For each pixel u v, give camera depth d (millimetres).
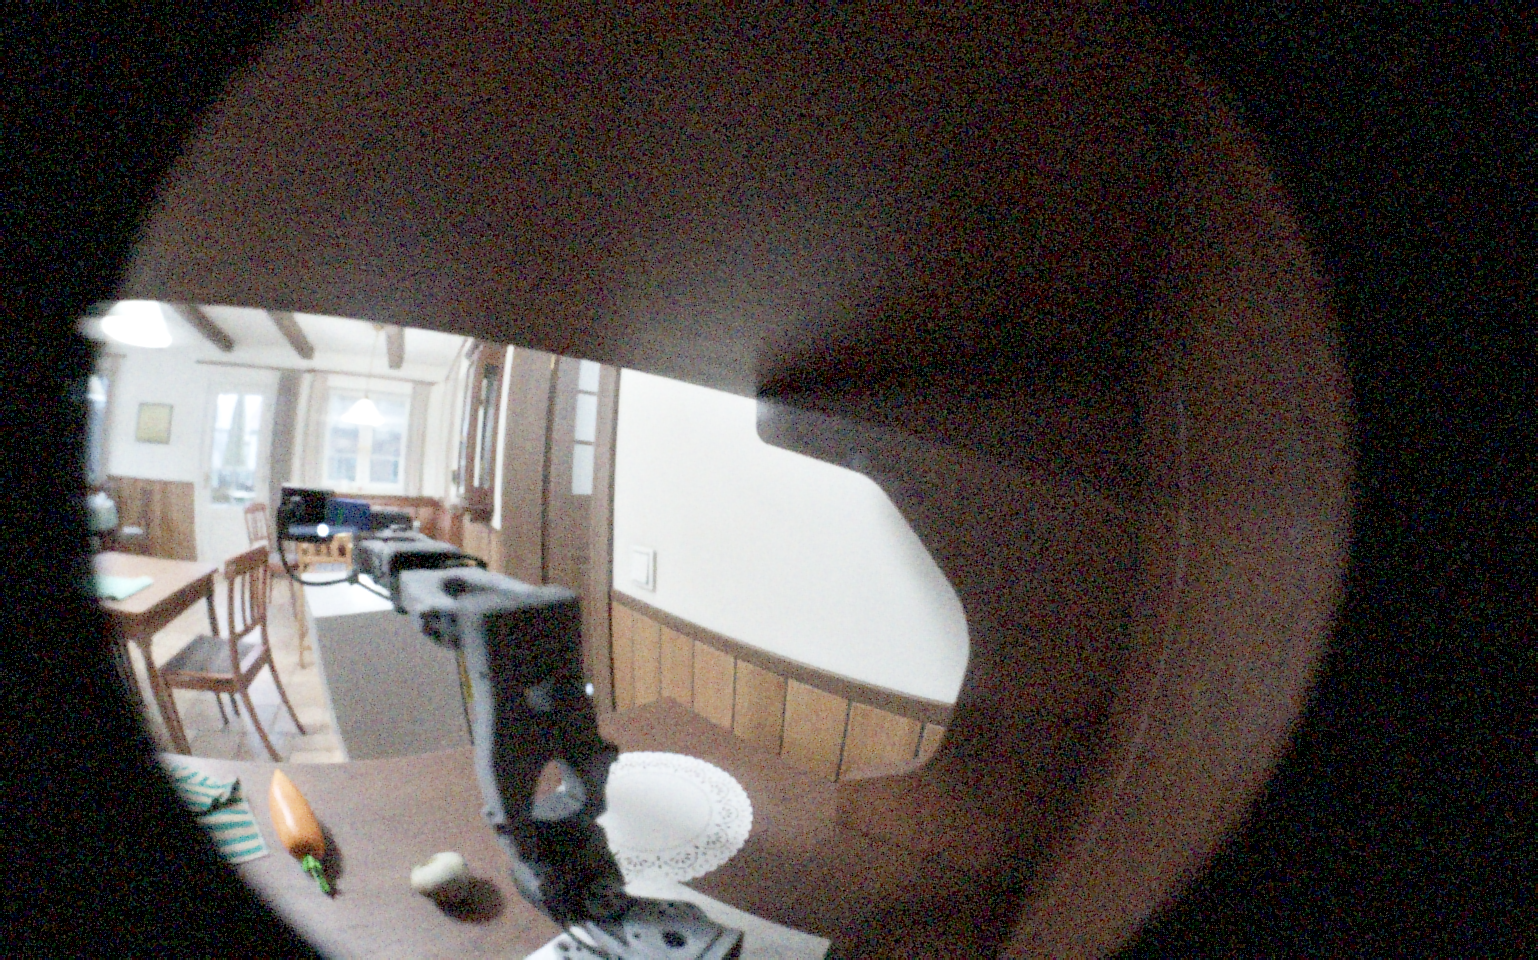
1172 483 100
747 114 72
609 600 837
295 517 182
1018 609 199
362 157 61
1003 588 208
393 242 106
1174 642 76
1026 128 57
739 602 575
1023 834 153
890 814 231
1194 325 64
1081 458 178
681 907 155
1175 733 53
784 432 345
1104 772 105
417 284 141
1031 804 158
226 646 659
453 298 161
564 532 1713
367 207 82
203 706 572
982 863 165
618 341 237
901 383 269
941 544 242
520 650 134
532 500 1626
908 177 88
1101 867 53
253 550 783
